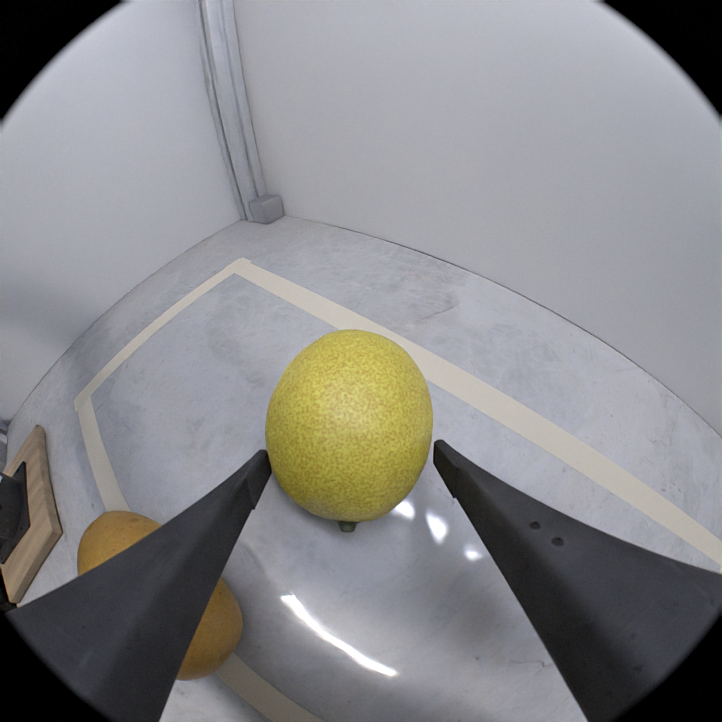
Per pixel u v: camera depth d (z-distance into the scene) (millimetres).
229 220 359
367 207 270
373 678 69
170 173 237
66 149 101
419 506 126
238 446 149
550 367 175
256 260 280
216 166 284
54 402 167
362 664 75
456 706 52
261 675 67
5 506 61
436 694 60
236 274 265
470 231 218
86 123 101
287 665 73
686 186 58
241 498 76
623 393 155
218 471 139
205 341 204
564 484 123
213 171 286
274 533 119
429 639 82
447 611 90
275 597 97
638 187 90
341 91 170
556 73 72
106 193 180
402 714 53
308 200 314
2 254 89
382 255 269
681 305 108
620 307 158
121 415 161
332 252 278
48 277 160
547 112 100
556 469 129
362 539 117
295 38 129
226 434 154
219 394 172
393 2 74
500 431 148
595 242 144
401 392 94
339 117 196
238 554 110
